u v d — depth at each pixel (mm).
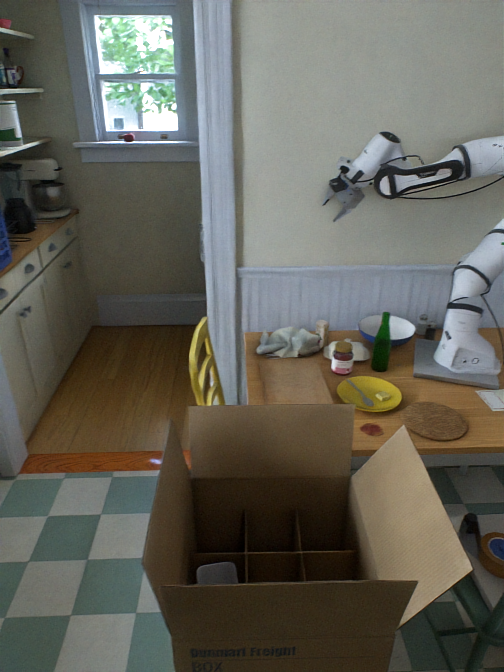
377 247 1923
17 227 2783
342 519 1422
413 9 1567
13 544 2003
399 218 1874
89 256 3558
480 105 1703
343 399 1574
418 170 1494
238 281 1963
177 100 3156
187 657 979
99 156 3234
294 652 979
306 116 1699
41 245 2781
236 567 1289
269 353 1875
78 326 3411
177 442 1252
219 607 868
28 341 2582
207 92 1636
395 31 1593
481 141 1467
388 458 1247
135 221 3455
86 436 2616
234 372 2136
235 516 1407
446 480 2321
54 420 2741
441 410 1532
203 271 3642
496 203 1861
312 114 1696
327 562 1287
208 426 1289
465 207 1864
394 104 1691
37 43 2947
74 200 3374
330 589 837
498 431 1455
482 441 1415
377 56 1623
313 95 1669
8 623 1710
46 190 3060
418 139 1746
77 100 3078
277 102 1675
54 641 1655
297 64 1625
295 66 1628
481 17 1584
